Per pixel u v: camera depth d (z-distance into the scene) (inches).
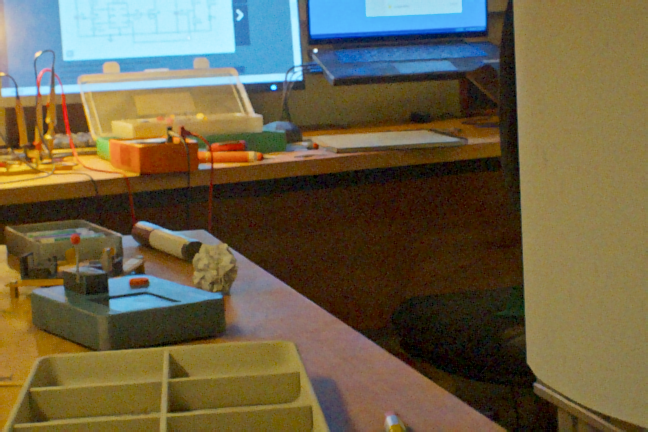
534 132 30.16
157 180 82.73
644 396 26.82
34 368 25.75
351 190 120.80
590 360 28.29
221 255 36.59
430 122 117.71
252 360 27.12
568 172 28.60
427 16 110.42
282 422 22.41
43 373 26.59
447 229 123.29
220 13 106.33
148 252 45.02
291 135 100.25
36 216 83.22
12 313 35.55
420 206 122.47
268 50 107.22
